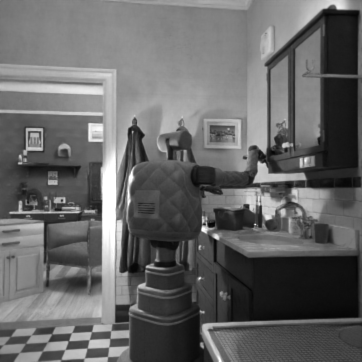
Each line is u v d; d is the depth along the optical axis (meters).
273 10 2.737
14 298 3.828
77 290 4.147
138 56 3.218
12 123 5.912
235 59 3.323
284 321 1.548
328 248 1.707
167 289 2.027
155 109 3.225
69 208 5.625
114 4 3.204
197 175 2.010
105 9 3.194
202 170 1.991
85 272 5.040
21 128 5.926
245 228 2.572
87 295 3.949
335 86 1.708
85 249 4.115
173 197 1.939
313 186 2.097
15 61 3.094
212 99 3.289
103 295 3.135
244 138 3.316
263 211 2.878
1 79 3.099
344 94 1.712
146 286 2.099
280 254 1.643
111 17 3.198
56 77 3.113
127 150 3.045
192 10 3.285
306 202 2.184
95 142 6.060
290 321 1.549
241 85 3.324
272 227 2.398
